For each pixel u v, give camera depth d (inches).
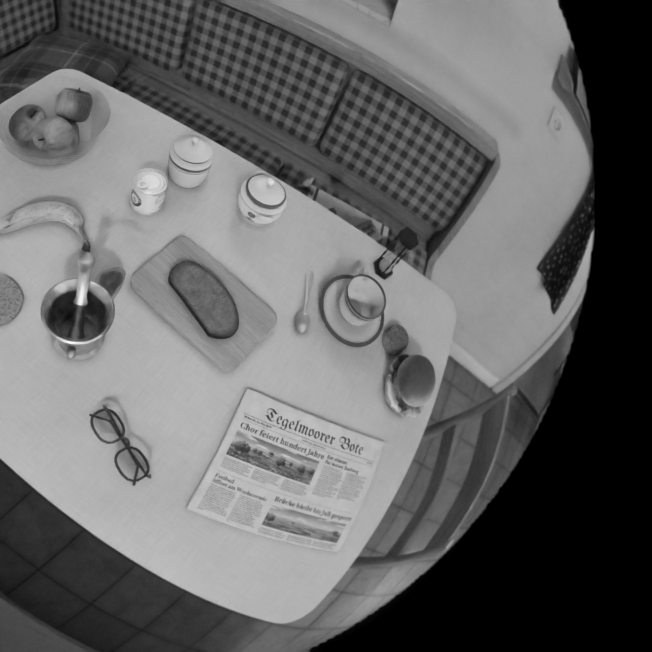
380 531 32.45
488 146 31.31
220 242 30.32
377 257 29.16
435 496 16.91
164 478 19.89
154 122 38.68
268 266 28.95
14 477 43.18
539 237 29.31
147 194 30.07
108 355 24.92
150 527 17.94
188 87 61.68
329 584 13.07
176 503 18.84
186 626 28.21
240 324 25.47
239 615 28.26
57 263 29.12
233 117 59.20
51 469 20.28
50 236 30.54
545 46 19.09
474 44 28.82
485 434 15.97
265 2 44.98
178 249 29.19
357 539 15.10
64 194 33.06
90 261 22.71
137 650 25.66
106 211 32.05
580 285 19.14
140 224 31.32
